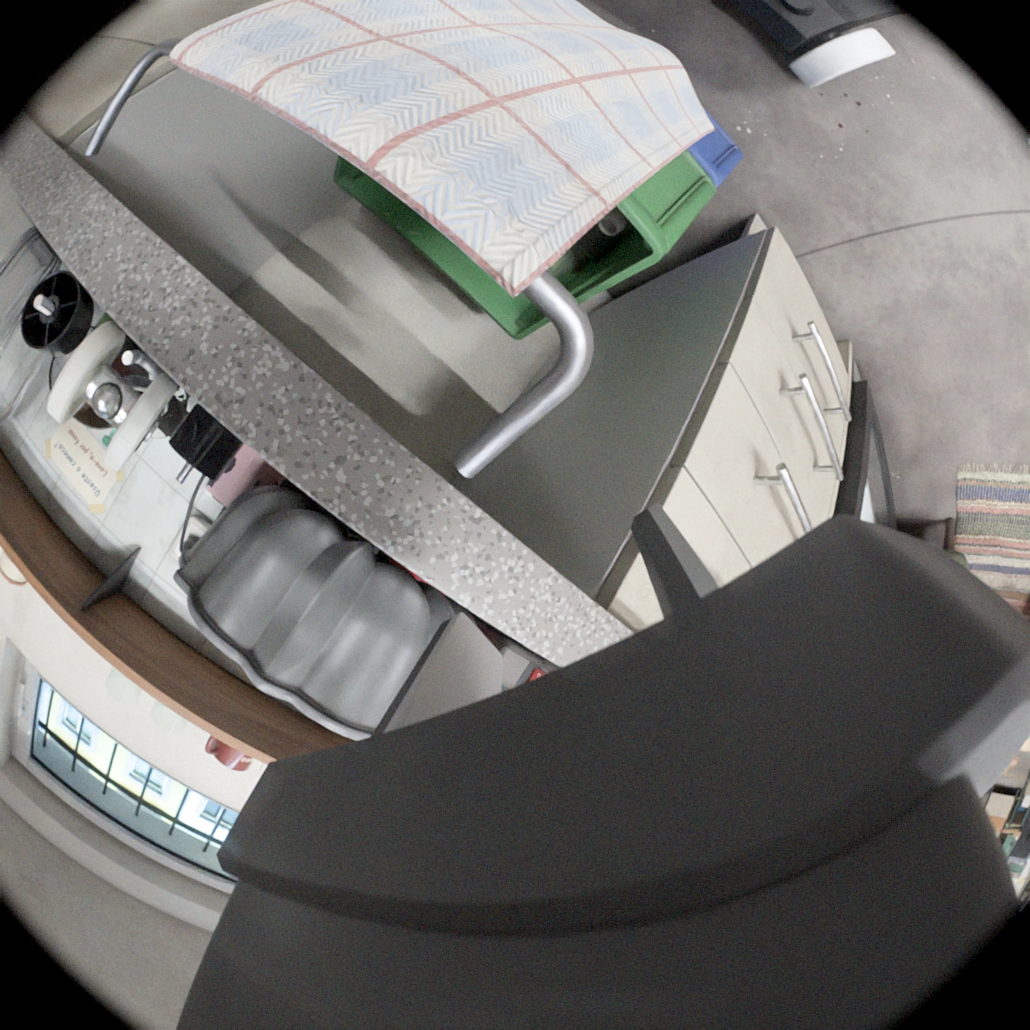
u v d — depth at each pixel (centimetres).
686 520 30.3
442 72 8.3
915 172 21.4
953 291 32.8
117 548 46.8
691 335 42.5
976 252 22.1
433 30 7.9
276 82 5.8
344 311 66.4
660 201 31.4
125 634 39.5
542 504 43.7
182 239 31.1
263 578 18.3
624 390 46.7
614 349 59.4
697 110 18.0
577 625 20.3
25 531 28.4
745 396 34.9
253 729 48.1
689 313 47.0
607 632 21.3
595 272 46.2
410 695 7.5
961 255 25.8
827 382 49.9
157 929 28.1
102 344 11.0
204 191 27.2
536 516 42.9
